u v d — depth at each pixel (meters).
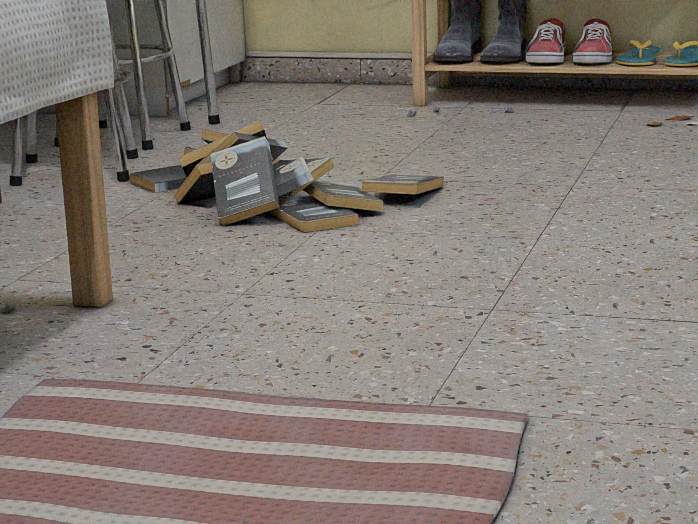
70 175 2.259
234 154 2.853
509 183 3.017
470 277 2.407
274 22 4.259
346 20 4.196
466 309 2.250
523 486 1.649
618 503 1.601
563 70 3.734
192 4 3.905
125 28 3.798
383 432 1.785
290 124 3.684
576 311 2.225
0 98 1.977
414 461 1.703
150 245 2.652
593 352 2.053
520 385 1.942
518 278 2.393
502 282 2.375
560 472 1.681
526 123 3.602
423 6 3.793
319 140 3.486
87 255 2.290
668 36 3.951
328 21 4.212
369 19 4.175
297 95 4.075
